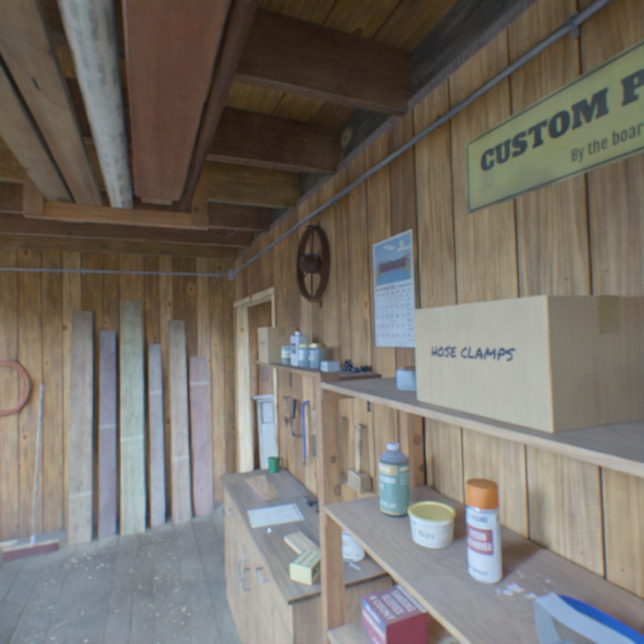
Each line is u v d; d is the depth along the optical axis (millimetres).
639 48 813
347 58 1432
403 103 1516
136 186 1466
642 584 823
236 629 2536
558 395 602
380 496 1218
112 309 4151
